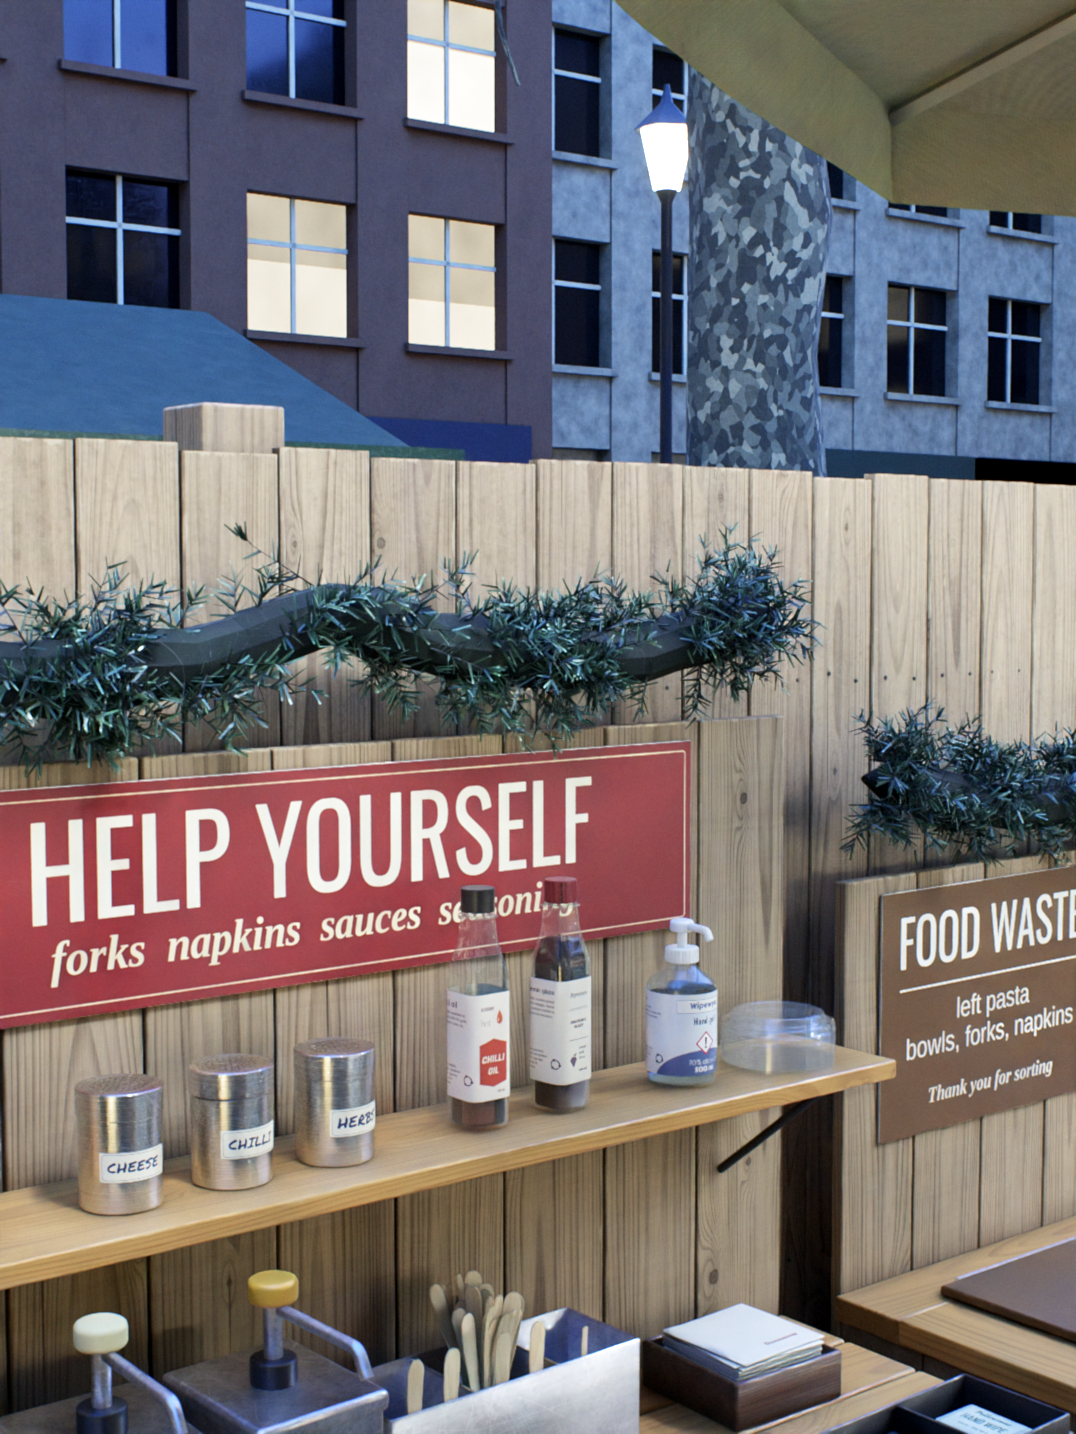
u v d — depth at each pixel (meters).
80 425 6.264
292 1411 1.564
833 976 2.407
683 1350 2.053
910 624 2.460
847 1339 2.315
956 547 2.507
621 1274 2.101
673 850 2.109
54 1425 1.536
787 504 2.312
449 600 2.014
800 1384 2.016
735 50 1.345
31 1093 1.668
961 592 2.518
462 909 1.835
